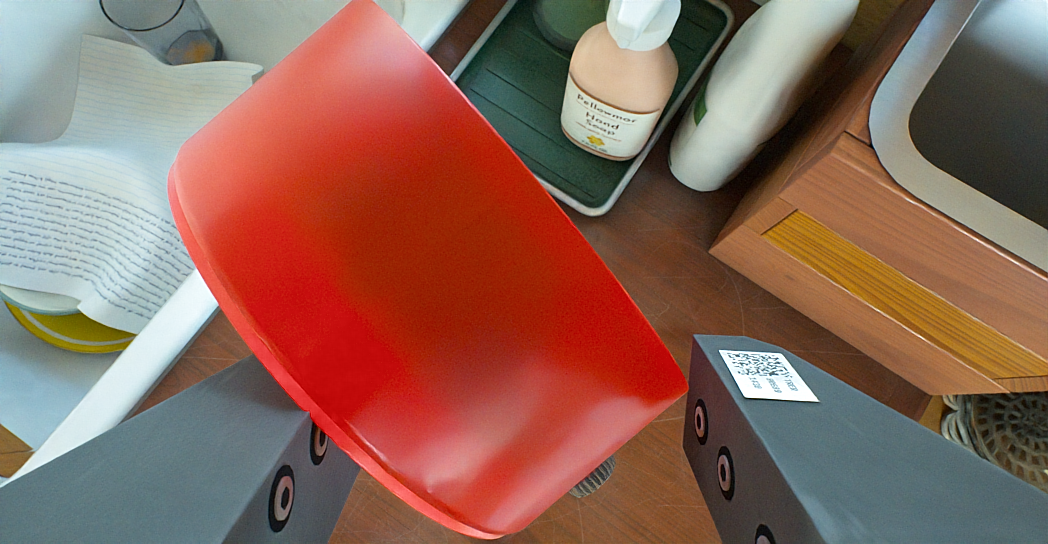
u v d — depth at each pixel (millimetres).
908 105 258
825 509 73
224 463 80
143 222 529
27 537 68
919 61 263
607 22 307
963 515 73
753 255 375
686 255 411
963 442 427
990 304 279
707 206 419
